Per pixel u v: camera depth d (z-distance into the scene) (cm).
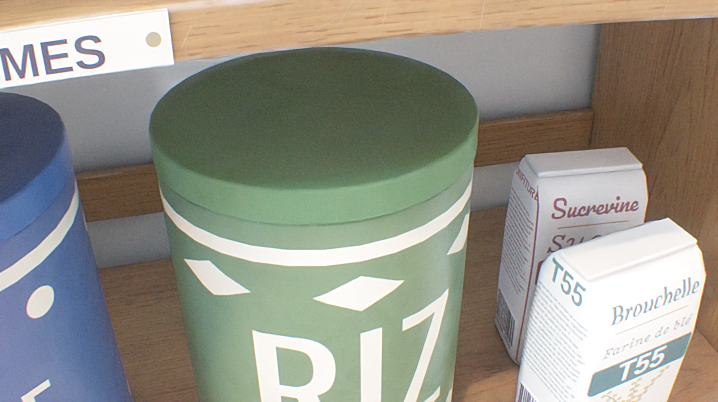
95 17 23.4
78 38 23.5
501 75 74.6
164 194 40.4
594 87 76.0
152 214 72.6
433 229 39.0
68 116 65.1
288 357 40.5
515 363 60.6
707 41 56.9
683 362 59.7
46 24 23.0
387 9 26.0
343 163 36.8
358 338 40.0
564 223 52.7
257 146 38.5
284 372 41.2
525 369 51.2
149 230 73.4
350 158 37.3
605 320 42.7
